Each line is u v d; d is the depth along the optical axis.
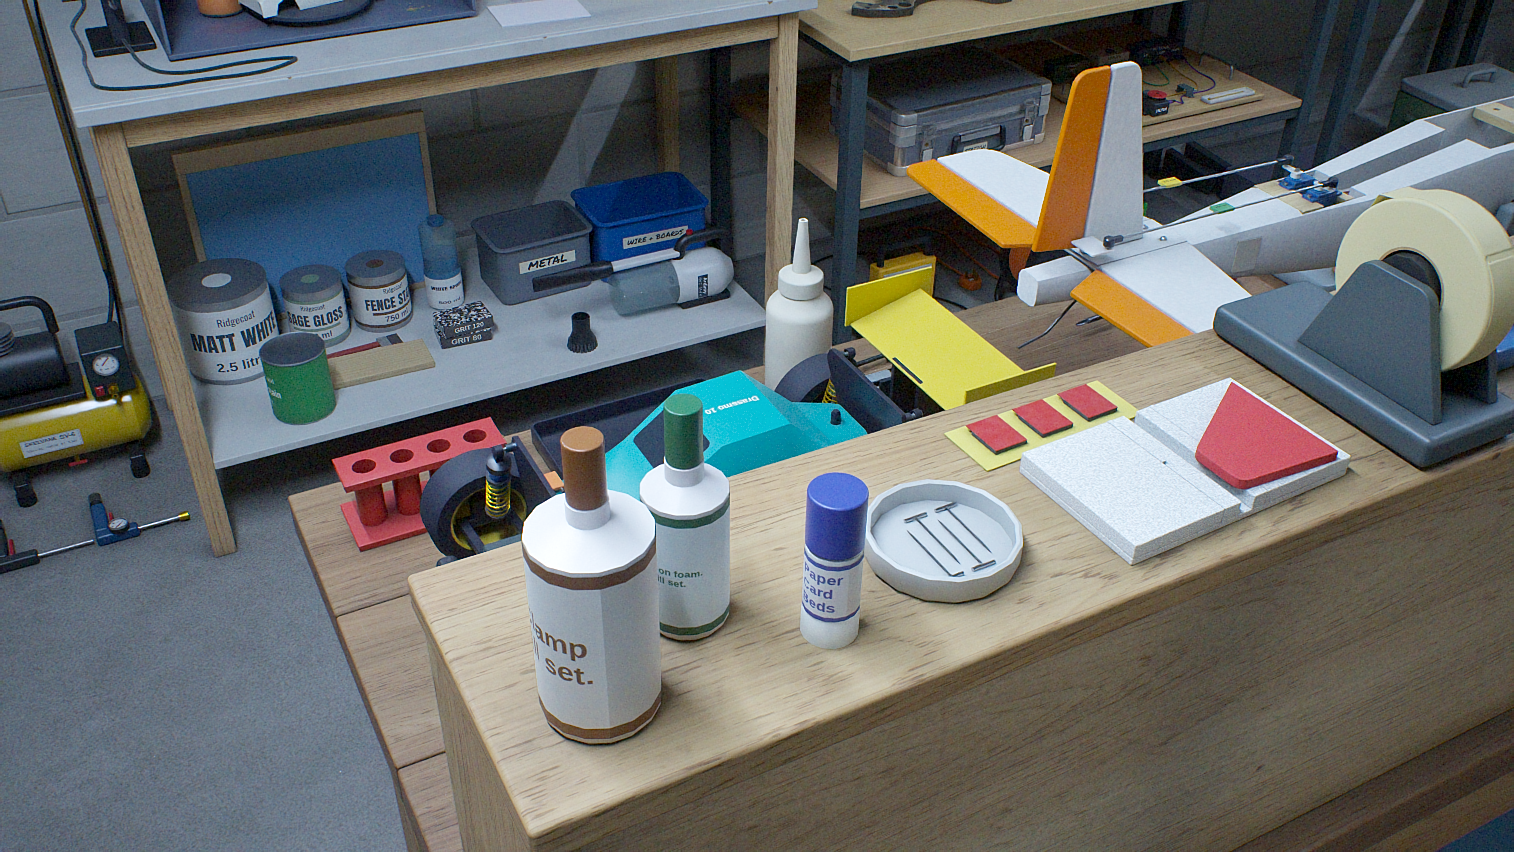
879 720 0.554
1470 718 0.922
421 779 0.886
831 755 0.587
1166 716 0.713
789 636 0.572
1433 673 0.851
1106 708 0.679
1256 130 3.995
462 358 2.593
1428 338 0.659
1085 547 0.622
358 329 2.673
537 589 0.484
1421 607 0.791
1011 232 1.039
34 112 2.424
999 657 0.572
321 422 2.415
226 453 2.337
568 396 2.848
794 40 2.418
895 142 2.678
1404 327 0.669
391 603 1.021
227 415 2.429
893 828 0.643
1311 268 1.107
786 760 0.538
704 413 0.908
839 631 0.562
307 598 2.336
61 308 2.629
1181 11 3.511
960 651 0.567
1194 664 0.698
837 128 2.856
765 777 0.572
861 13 2.527
